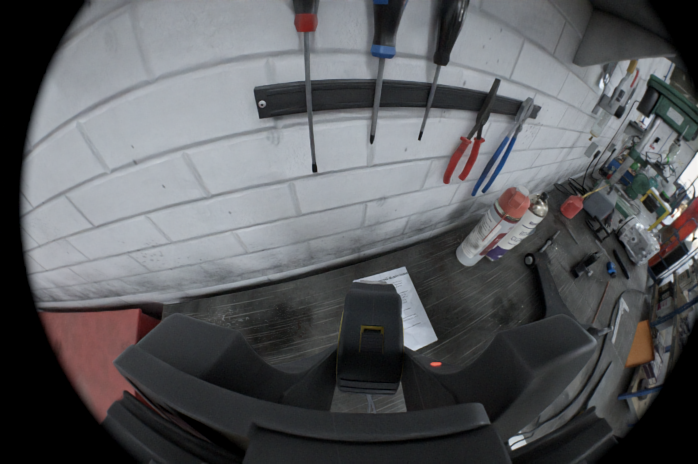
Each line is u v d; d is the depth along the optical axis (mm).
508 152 347
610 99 340
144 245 207
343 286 396
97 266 175
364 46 158
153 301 315
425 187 367
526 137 374
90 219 130
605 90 350
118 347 178
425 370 59
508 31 175
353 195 311
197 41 99
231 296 342
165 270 263
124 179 136
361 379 83
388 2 111
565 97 314
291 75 156
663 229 1745
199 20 89
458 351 313
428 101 210
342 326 98
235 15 99
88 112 74
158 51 87
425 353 311
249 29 112
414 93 201
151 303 317
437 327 348
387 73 186
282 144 205
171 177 168
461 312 370
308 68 142
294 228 317
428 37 166
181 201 194
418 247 480
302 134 206
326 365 77
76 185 97
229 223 254
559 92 295
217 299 331
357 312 106
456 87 216
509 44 190
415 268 440
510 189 310
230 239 277
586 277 427
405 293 396
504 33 176
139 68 86
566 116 376
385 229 429
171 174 166
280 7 109
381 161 279
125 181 138
